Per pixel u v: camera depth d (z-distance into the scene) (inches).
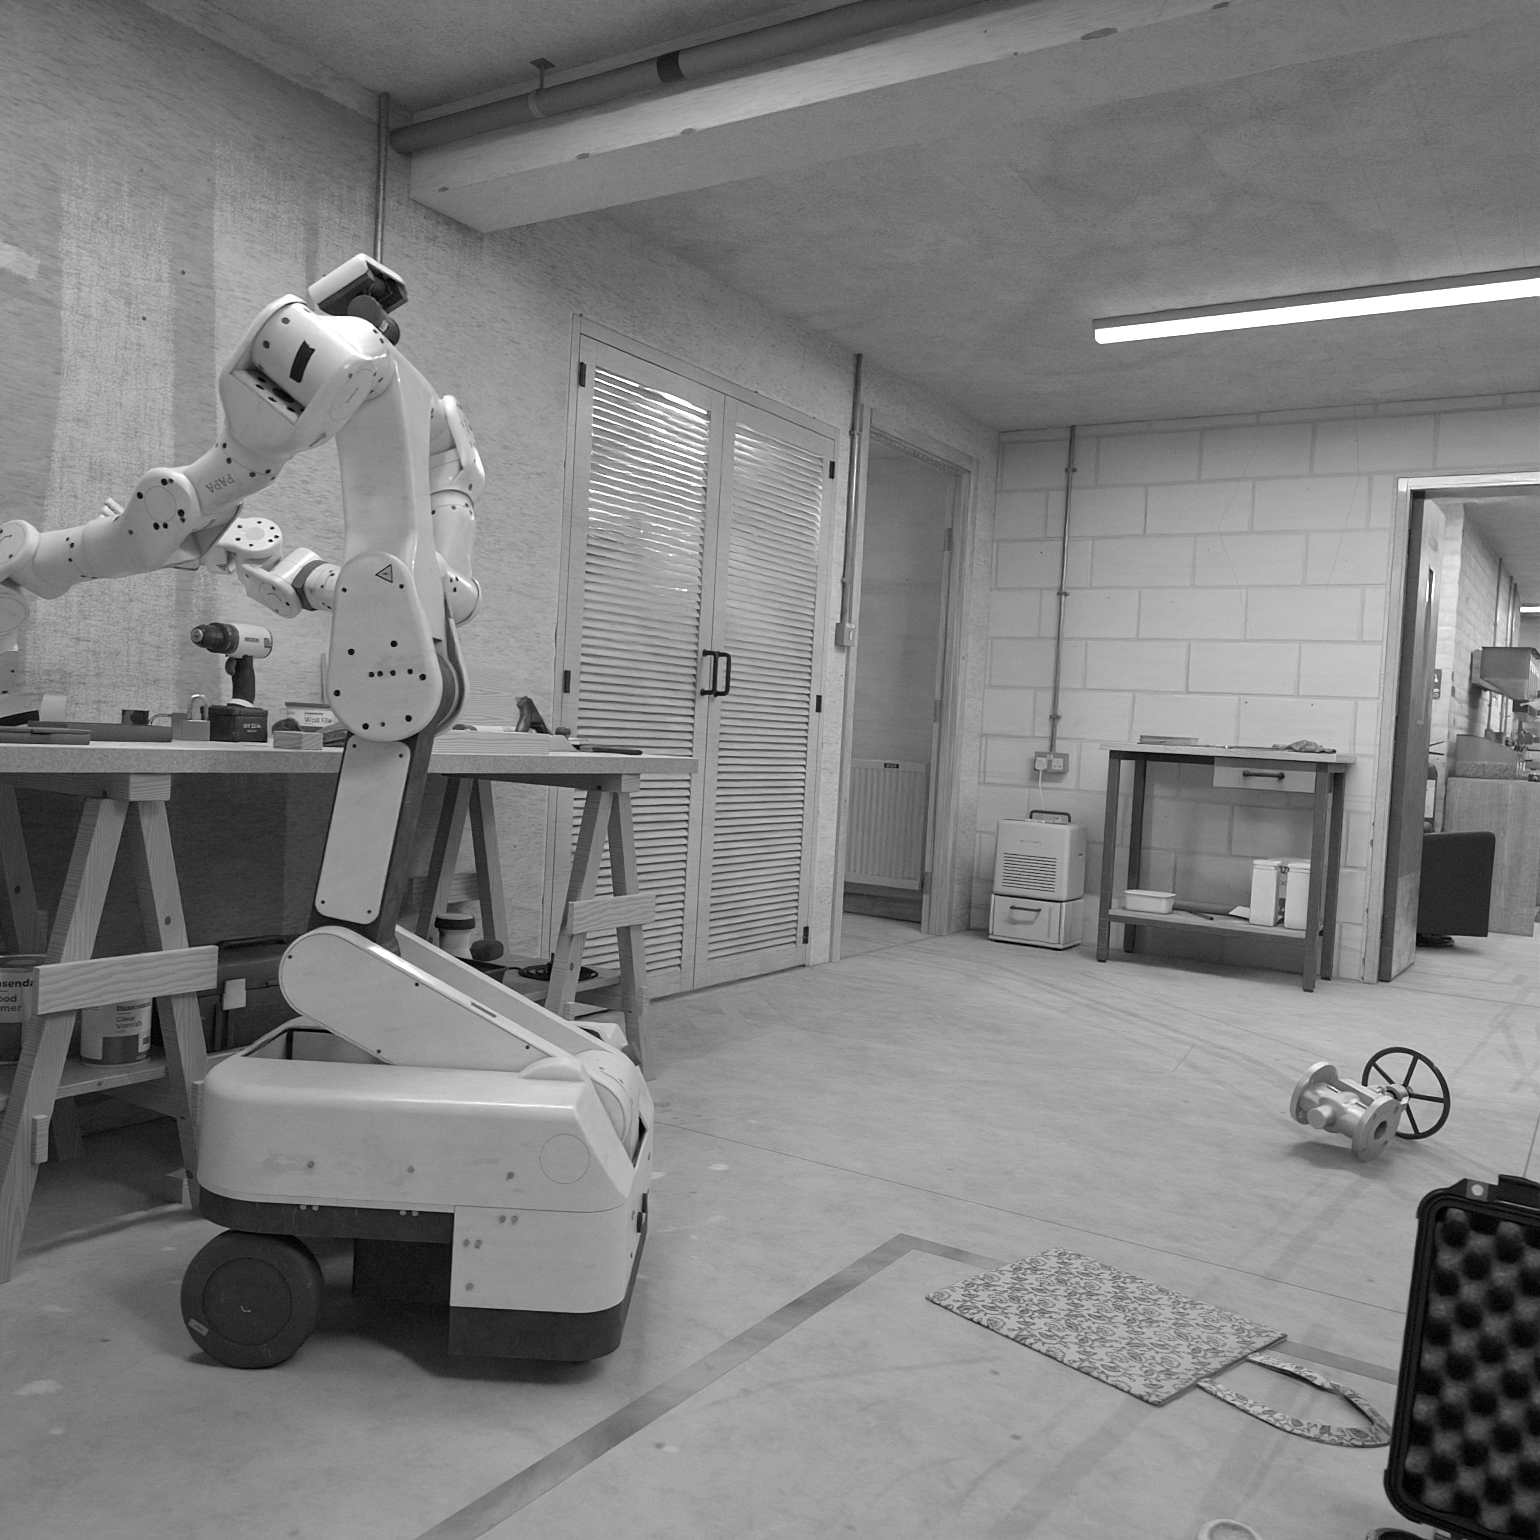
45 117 98.07
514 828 144.25
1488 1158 120.18
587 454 150.31
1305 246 147.41
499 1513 58.68
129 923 107.62
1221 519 223.01
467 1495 59.94
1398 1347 80.35
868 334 188.89
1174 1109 130.76
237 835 115.49
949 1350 76.71
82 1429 63.56
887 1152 112.38
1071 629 236.87
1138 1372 74.50
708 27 108.04
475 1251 69.04
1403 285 156.73
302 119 116.40
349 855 76.48
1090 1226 97.72
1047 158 128.80
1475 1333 53.67
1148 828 229.45
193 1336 69.87
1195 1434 68.81
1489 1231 54.48
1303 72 109.96
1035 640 240.56
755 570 180.52
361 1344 73.54
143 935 108.71
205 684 111.98
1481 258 148.08
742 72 106.56
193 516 70.20
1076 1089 136.29
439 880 129.59
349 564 73.89
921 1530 59.19
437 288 130.41
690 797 171.05
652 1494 60.81
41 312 98.72
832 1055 144.91
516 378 140.21
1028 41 93.68
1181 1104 132.75
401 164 125.77
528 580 143.64
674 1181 102.41
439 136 121.41
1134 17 89.66
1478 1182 54.50
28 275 97.77
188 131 107.56
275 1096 69.09
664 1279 84.32
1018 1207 100.87
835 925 203.46
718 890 178.27
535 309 141.92
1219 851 223.07
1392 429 209.12
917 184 136.56
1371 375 195.39
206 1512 57.63
